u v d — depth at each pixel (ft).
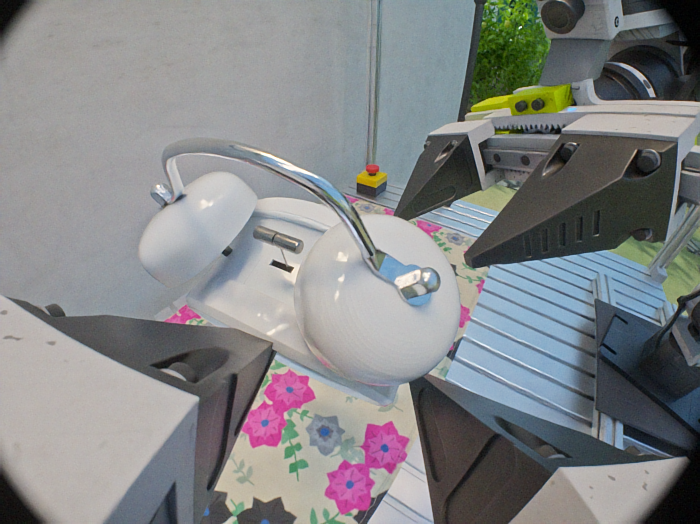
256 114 1.910
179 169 1.606
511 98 0.382
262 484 0.809
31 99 0.804
